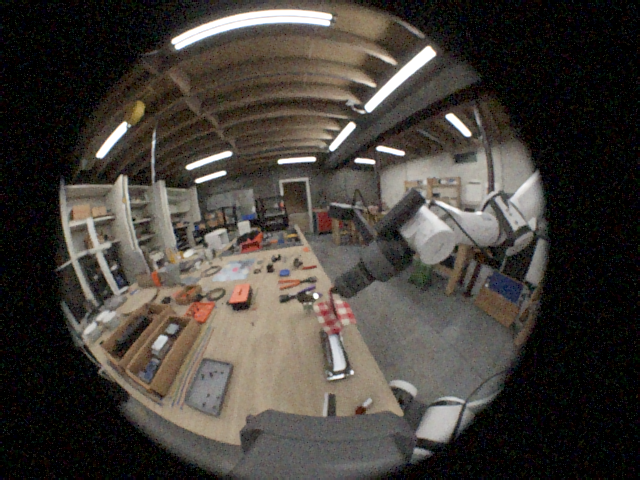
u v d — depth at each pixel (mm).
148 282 584
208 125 1233
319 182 4543
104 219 650
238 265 909
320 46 365
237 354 271
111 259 901
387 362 611
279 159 3321
